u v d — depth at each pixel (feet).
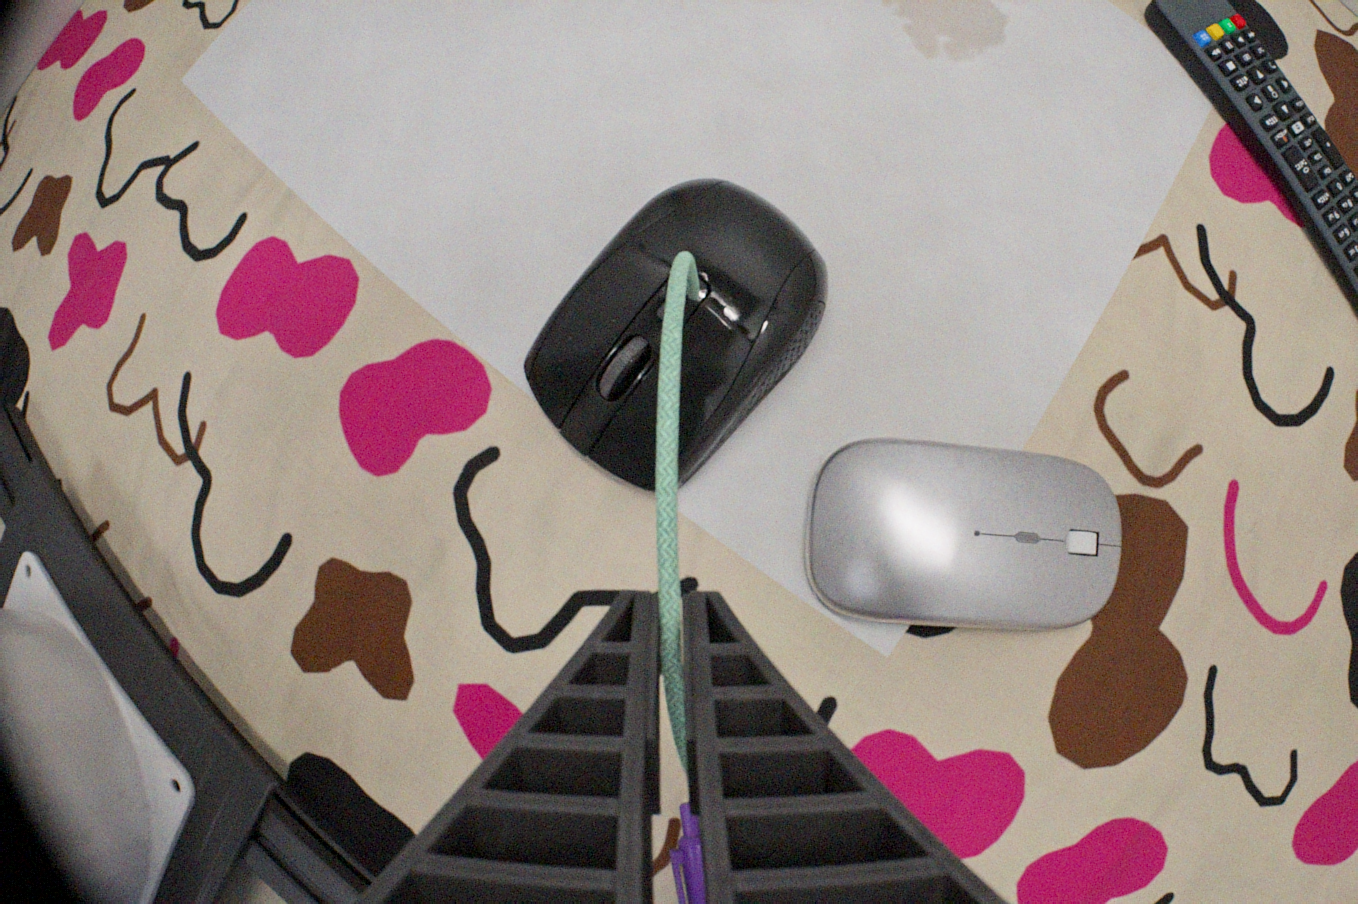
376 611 0.846
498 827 0.209
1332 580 0.998
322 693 0.811
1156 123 1.123
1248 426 1.032
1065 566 0.899
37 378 0.819
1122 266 1.058
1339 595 0.995
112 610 0.676
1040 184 1.070
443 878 0.175
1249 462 1.020
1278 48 1.210
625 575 0.897
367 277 0.934
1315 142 1.103
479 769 0.222
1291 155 1.080
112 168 0.911
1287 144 1.091
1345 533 1.017
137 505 0.817
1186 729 0.929
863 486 0.893
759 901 0.191
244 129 0.954
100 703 0.597
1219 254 1.086
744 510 0.929
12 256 0.847
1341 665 0.972
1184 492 0.999
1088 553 0.908
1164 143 1.117
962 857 0.864
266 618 0.820
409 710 0.825
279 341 0.899
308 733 0.796
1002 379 1.001
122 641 0.670
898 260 1.019
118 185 0.907
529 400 0.927
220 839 0.638
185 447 0.848
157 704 0.663
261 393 0.881
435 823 0.193
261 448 0.866
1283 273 1.096
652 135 1.020
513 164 0.989
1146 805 0.901
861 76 1.076
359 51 1.003
